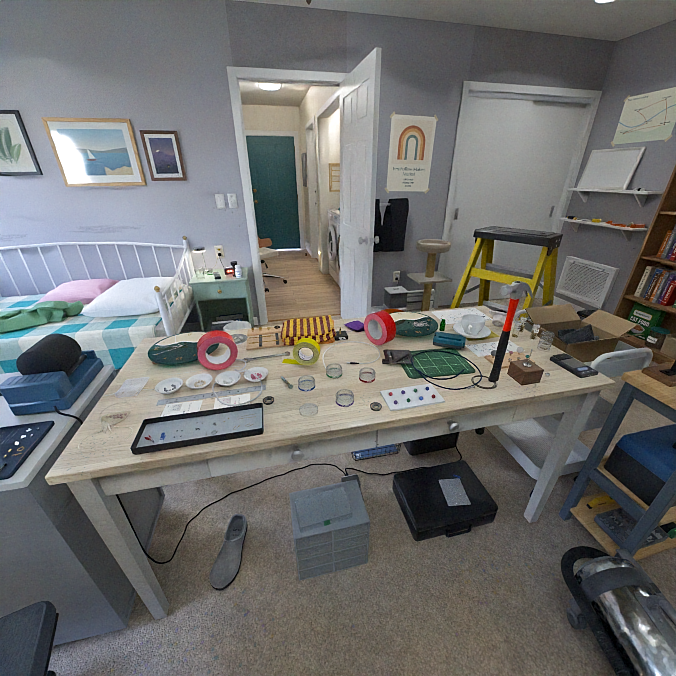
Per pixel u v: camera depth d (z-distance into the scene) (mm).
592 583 986
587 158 3161
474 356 1162
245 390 982
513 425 1775
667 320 2634
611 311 3100
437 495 1388
